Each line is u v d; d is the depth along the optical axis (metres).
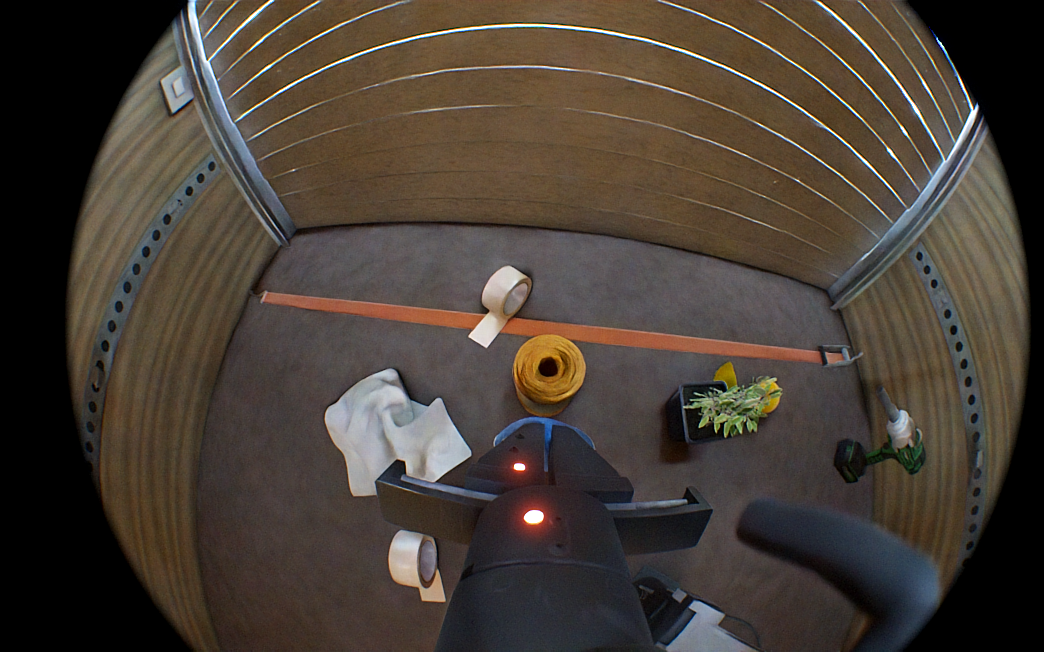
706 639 0.126
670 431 0.426
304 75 0.239
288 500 0.306
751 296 0.606
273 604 0.154
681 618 0.177
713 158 0.415
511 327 0.522
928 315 0.232
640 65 0.292
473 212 0.626
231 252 0.415
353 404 0.375
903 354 0.326
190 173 0.186
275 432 0.367
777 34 0.151
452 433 0.420
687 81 0.297
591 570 0.051
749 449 0.419
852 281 0.541
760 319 0.572
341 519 0.317
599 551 0.060
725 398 0.313
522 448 0.146
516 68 0.320
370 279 0.563
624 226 0.624
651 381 0.485
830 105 0.205
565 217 0.622
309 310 0.513
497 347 0.502
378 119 0.385
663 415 0.454
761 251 0.603
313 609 0.193
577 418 0.448
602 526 0.074
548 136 0.437
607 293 0.575
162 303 0.186
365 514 0.332
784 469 0.392
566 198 0.573
